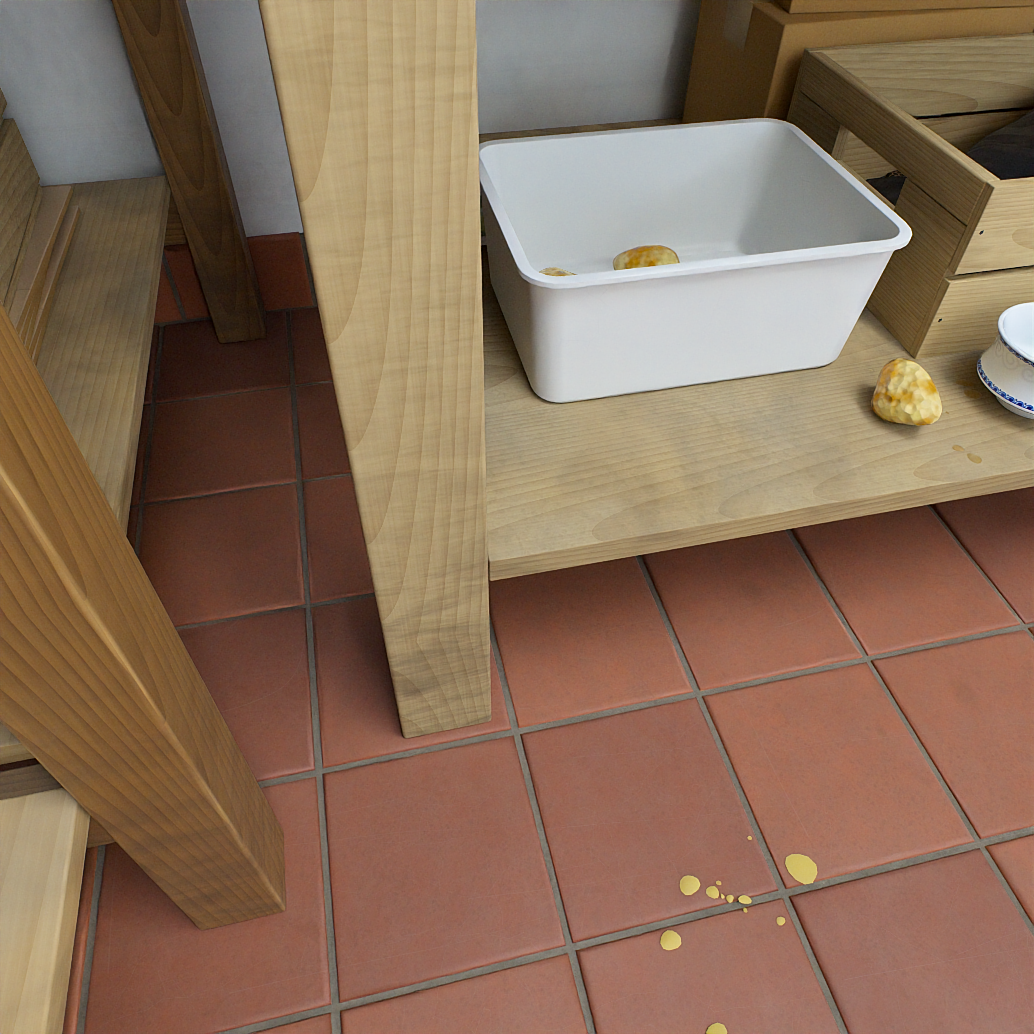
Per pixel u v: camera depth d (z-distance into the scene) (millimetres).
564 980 507
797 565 739
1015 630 697
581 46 869
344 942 520
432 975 508
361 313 338
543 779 597
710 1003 500
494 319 651
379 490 416
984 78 746
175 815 400
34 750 332
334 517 773
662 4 857
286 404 886
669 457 543
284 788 590
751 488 524
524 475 529
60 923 343
